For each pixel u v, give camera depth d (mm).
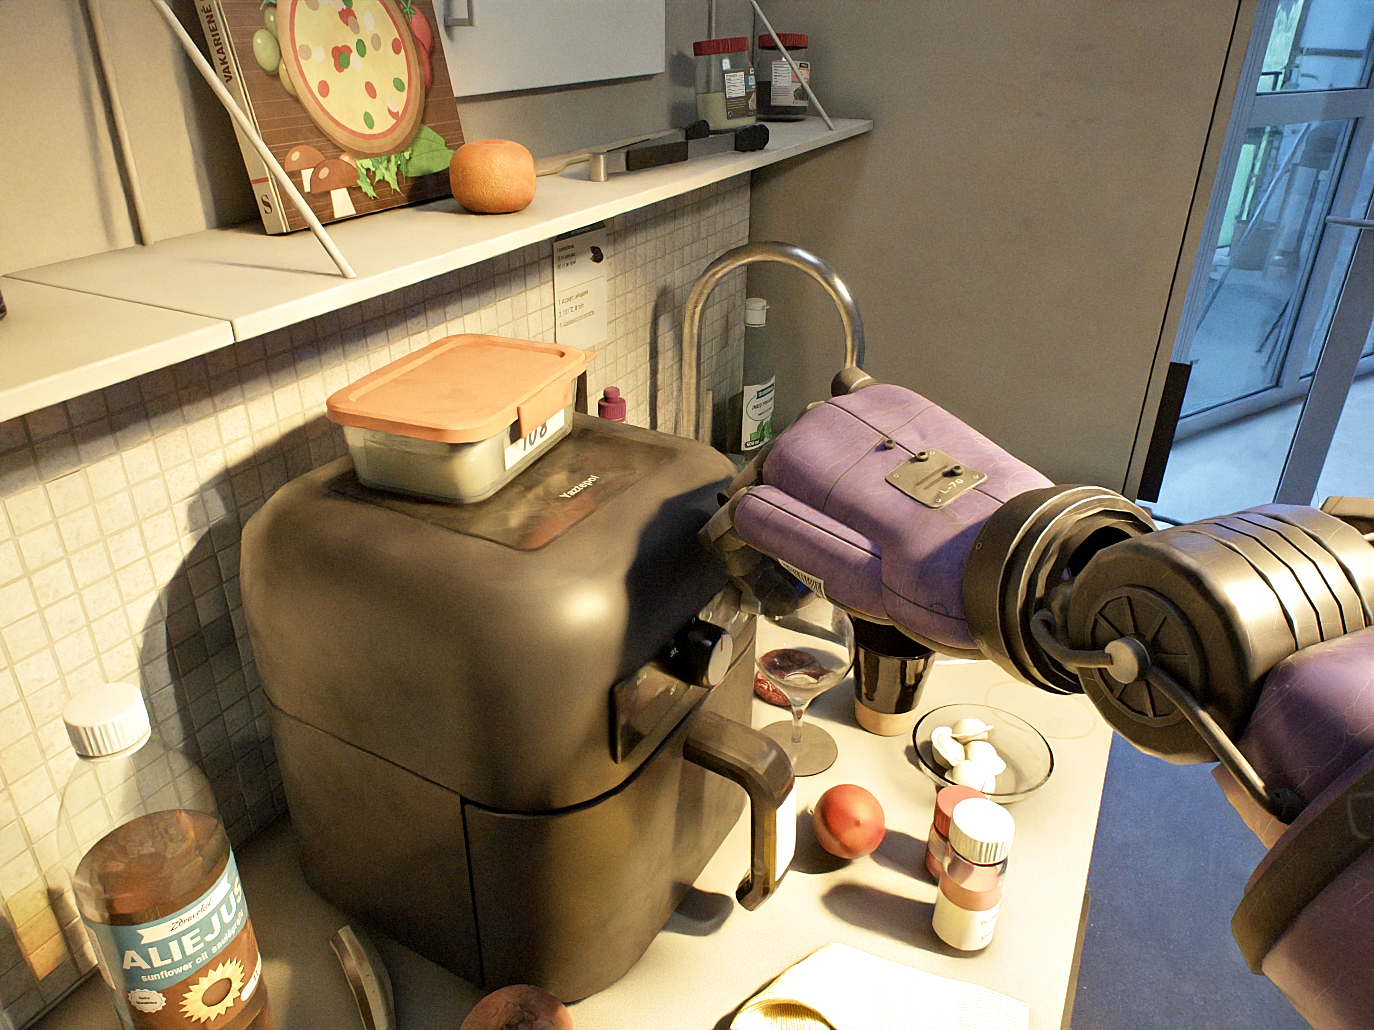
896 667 880
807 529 505
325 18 658
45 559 602
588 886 624
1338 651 310
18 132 544
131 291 523
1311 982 283
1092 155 1225
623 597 573
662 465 686
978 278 1345
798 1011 664
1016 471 485
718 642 624
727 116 1133
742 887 704
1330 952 274
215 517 709
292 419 754
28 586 596
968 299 1363
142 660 680
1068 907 760
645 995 688
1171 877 1946
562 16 927
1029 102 1232
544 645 542
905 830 828
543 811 591
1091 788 875
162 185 627
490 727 558
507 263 953
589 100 1032
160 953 552
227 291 526
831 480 514
